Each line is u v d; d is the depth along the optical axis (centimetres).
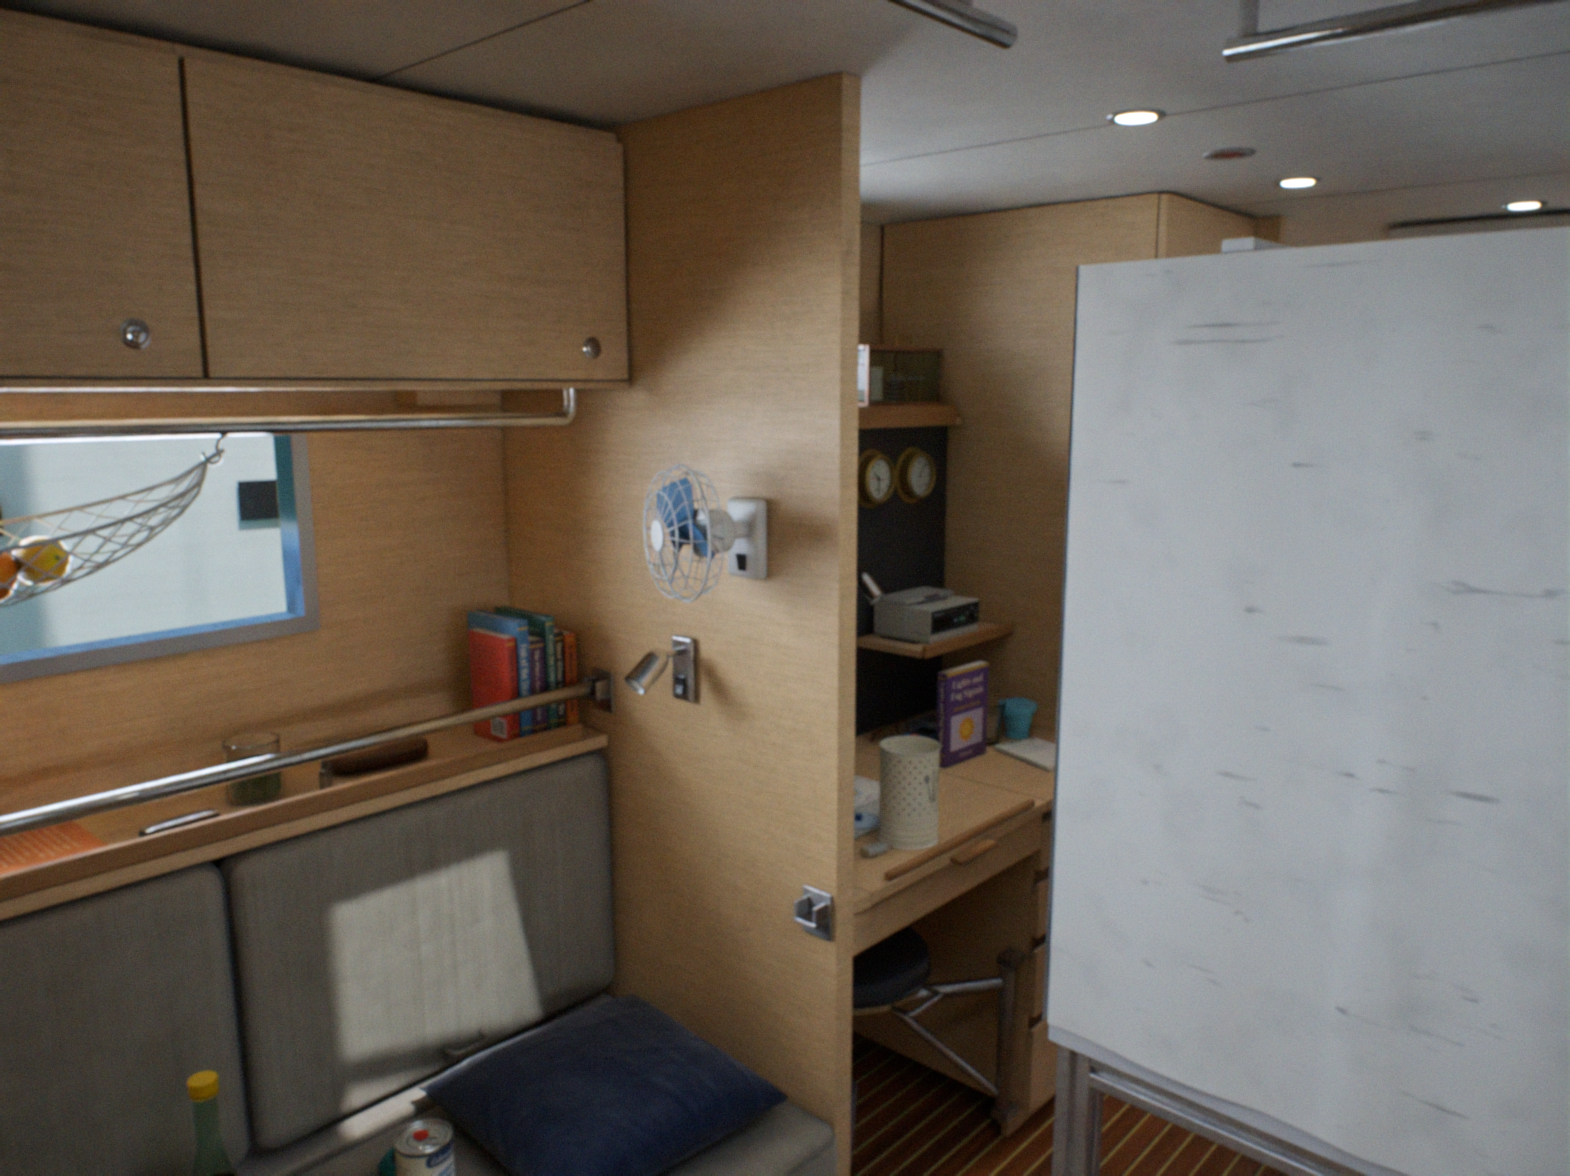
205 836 152.1
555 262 172.6
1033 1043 237.7
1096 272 135.9
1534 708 110.1
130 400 162.1
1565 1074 112.1
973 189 238.5
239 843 155.5
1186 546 132.2
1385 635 118.6
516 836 187.6
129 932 144.3
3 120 119.1
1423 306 112.3
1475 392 110.2
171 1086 150.1
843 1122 178.8
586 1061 170.5
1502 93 159.7
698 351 175.1
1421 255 111.8
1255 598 127.6
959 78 153.7
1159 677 136.6
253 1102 160.6
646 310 181.8
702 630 182.7
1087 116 174.8
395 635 199.4
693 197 171.6
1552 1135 113.5
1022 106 168.8
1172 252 243.1
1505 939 114.3
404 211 153.7
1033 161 209.3
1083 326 137.9
